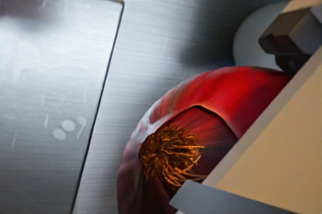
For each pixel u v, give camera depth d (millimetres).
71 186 320
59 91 285
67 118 296
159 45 385
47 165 302
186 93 99
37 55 268
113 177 418
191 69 413
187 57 405
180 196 54
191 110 92
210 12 398
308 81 51
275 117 50
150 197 84
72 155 309
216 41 415
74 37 275
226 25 413
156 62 390
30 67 269
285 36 92
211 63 423
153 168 81
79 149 310
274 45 101
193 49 405
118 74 375
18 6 251
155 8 368
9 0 247
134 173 92
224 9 405
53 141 297
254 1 419
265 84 93
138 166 87
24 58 264
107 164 408
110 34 287
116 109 389
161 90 405
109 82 374
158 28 377
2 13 248
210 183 52
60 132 297
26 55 264
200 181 79
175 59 399
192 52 406
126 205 97
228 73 101
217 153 81
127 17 358
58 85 283
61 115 292
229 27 416
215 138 83
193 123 86
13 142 283
